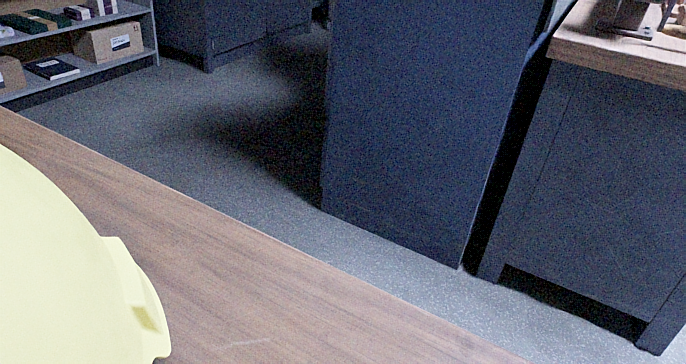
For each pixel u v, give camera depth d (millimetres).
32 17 2161
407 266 1566
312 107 2478
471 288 1510
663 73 1025
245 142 2122
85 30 2371
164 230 338
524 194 1338
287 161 2025
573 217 1296
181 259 316
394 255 1604
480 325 1390
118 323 178
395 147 1473
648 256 1242
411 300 1445
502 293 1505
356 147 1549
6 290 126
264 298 295
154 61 2727
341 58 1424
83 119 2156
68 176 379
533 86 1671
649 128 1105
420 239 1590
